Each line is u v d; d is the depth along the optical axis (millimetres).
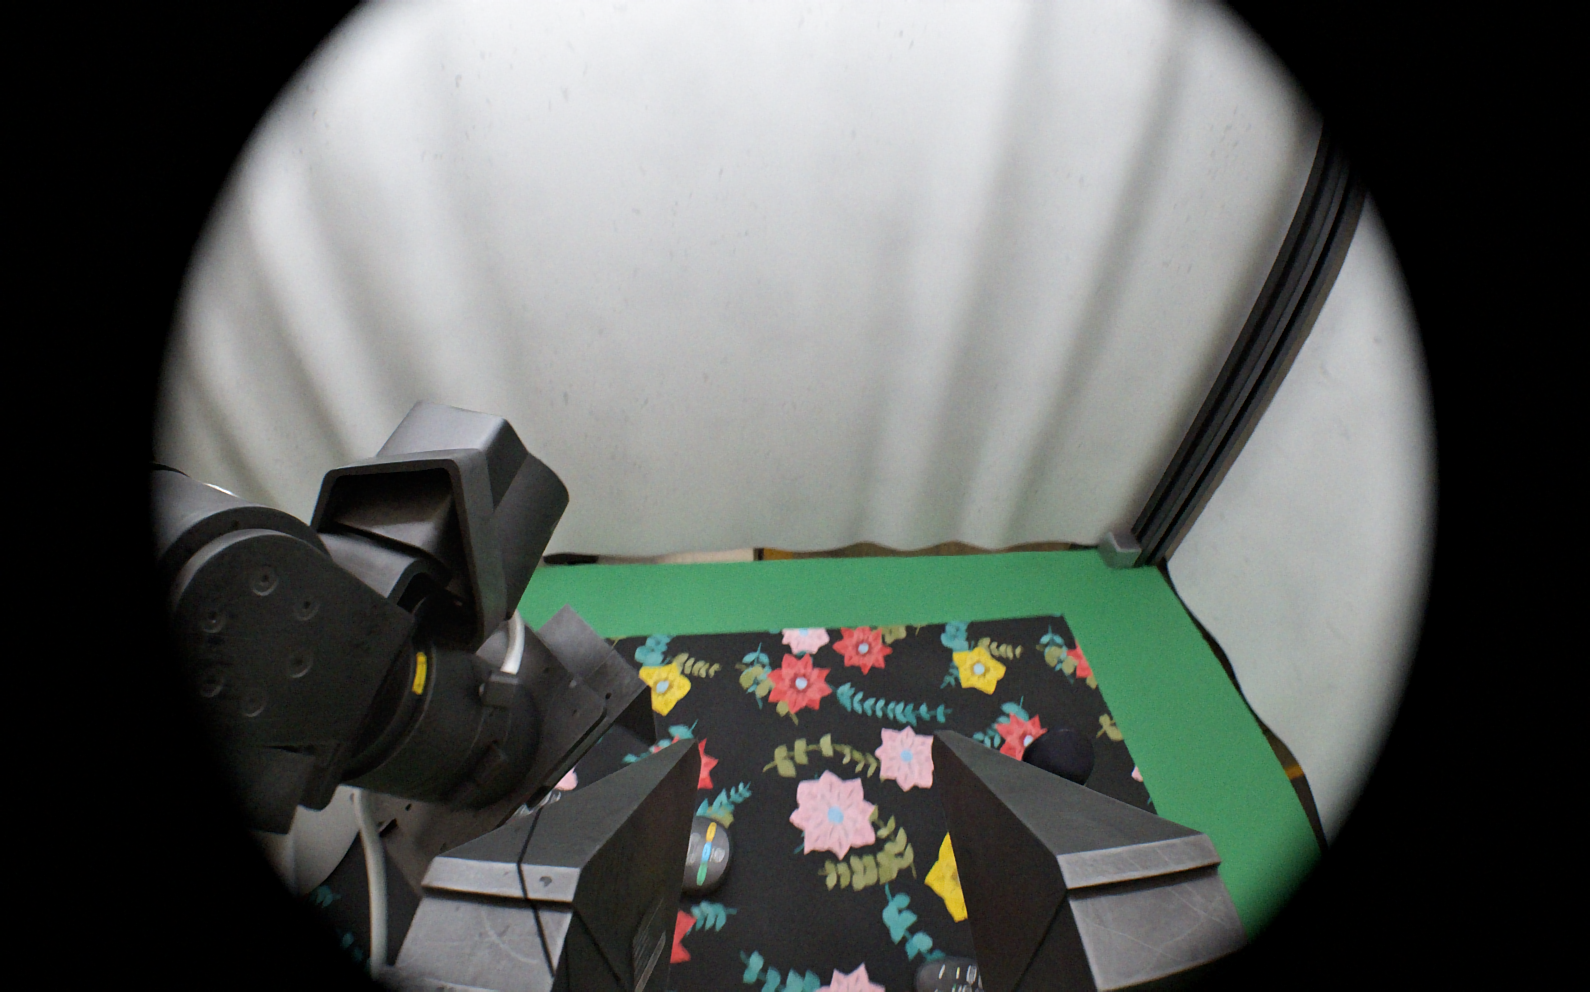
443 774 186
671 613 658
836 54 394
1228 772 534
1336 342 489
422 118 395
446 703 179
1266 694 575
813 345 551
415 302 478
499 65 374
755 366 568
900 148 449
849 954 411
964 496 723
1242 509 620
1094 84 418
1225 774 532
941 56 405
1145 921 67
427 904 73
